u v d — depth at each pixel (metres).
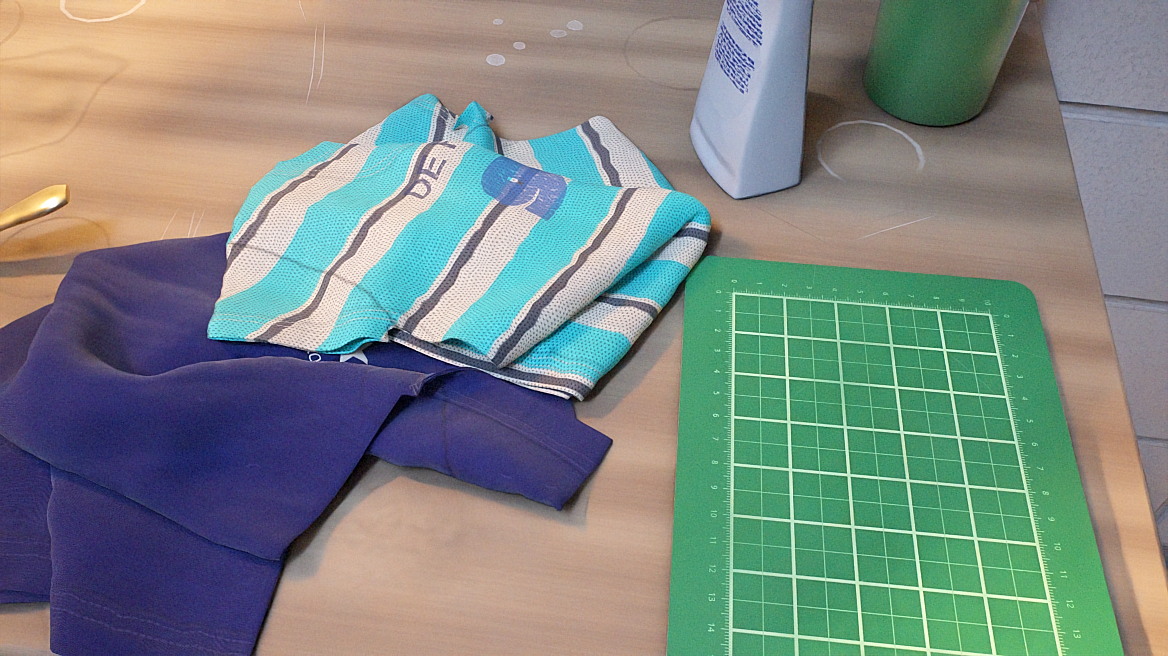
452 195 0.525
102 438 0.406
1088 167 0.811
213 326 0.458
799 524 0.424
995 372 0.477
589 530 0.425
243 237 0.513
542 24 0.663
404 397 0.459
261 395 0.433
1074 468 0.444
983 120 0.605
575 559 0.416
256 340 0.457
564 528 0.425
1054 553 0.417
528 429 0.447
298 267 0.508
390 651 0.390
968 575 0.410
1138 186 0.817
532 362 0.471
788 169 0.551
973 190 0.565
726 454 0.446
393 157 0.548
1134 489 0.441
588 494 0.436
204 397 0.421
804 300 0.505
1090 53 0.735
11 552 0.408
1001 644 0.391
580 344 0.471
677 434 0.457
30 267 0.517
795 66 0.502
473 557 0.416
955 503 0.432
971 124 0.602
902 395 0.468
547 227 0.512
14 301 0.502
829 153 0.584
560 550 0.419
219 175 0.564
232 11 0.668
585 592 0.407
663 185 0.546
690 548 0.416
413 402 0.456
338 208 0.520
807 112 0.608
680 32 0.659
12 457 0.426
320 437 0.434
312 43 0.646
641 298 0.492
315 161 0.566
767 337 0.489
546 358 0.470
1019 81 0.630
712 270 0.518
